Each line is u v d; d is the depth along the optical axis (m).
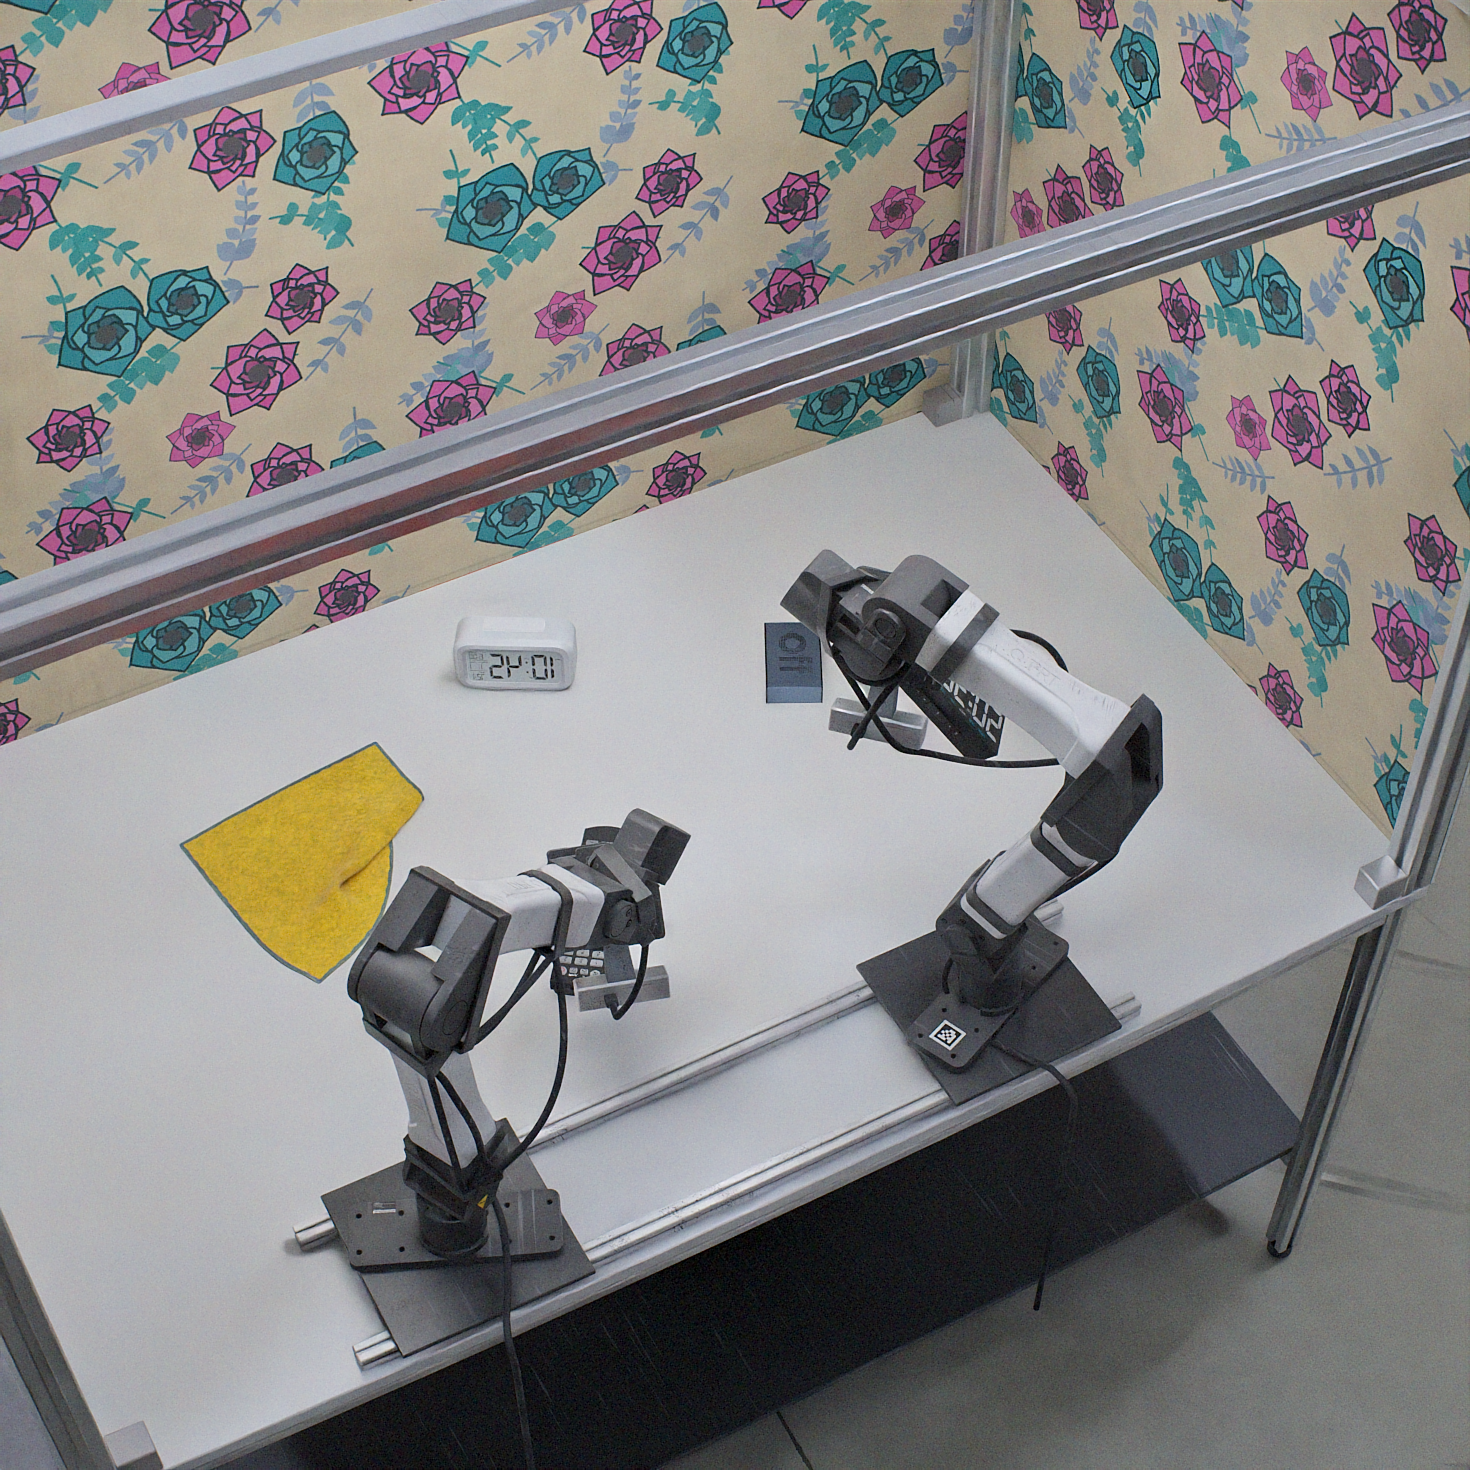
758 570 2.952
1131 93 2.595
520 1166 2.347
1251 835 2.666
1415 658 2.498
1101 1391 3.036
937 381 3.132
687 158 2.692
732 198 2.762
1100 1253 3.176
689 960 2.551
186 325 2.510
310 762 2.740
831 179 2.816
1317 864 2.637
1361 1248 3.174
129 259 2.422
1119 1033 2.486
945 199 2.926
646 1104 2.428
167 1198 2.348
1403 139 1.814
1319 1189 3.239
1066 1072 2.501
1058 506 3.031
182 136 2.358
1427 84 2.152
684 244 2.773
